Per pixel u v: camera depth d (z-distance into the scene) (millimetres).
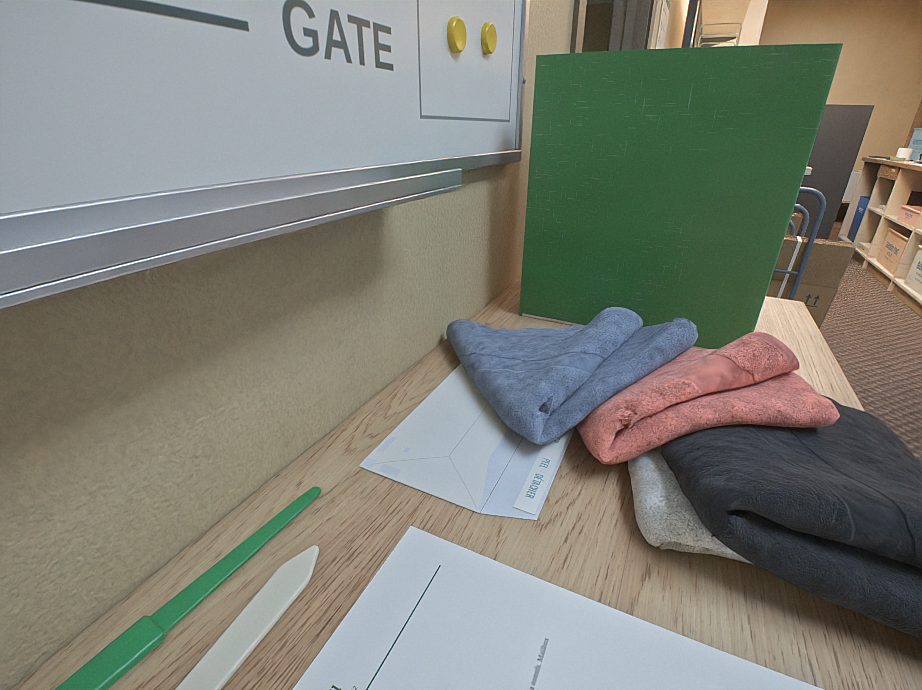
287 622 232
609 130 474
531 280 590
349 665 213
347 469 340
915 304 2792
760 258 456
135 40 184
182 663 212
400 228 419
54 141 167
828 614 233
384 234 399
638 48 1492
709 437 287
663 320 530
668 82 432
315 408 365
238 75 230
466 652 219
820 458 263
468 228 552
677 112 439
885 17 3966
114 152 187
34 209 164
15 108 155
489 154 518
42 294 128
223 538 281
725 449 266
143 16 184
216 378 274
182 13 198
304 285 325
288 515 294
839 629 226
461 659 216
